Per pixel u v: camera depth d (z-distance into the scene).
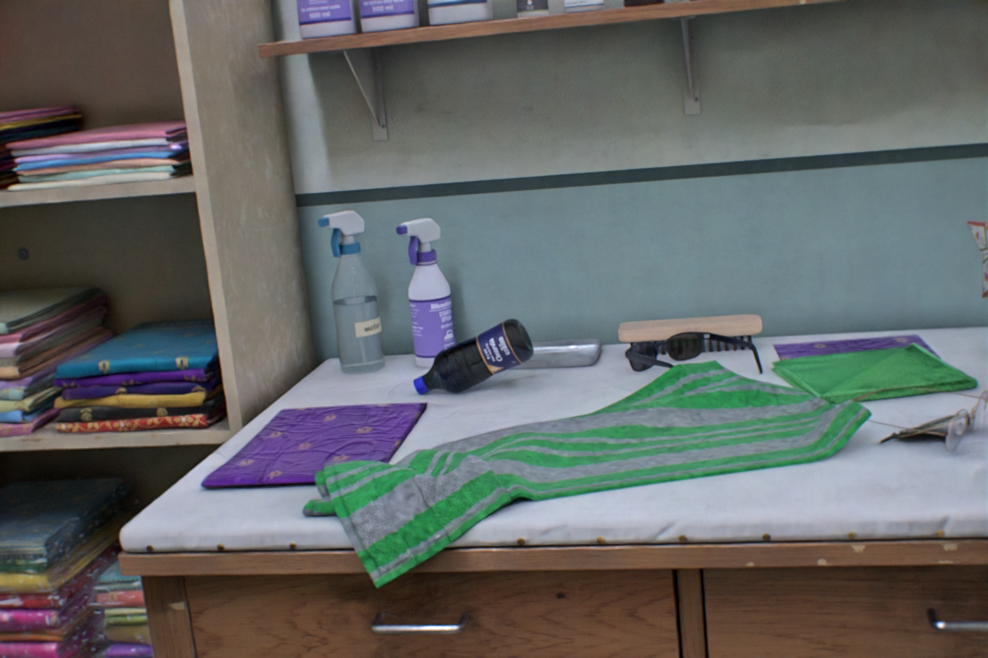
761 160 1.891
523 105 1.938
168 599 1.435
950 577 1.266
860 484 1.309
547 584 1.346
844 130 1.861
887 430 1.463
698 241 1.934
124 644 1.928
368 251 2.032
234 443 1.657
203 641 1.437
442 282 1.923
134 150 1.743
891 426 1.475
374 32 1.827
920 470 1.331
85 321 2.044
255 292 1.856
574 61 1.910
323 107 1.995
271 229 1.929
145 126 1.903
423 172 1.989
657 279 1.958
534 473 1.407
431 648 1.387
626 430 1.505
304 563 1.361
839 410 1.429
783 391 1.600
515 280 1.999
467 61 1.939
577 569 1.306
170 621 1.441
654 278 1.959
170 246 2.086
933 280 1.884
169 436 1.811
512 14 1.911
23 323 1.874
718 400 1.570
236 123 1.820
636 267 1.960
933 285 1.886
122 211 2.088
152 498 2.194
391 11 1.811
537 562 1.312
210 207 1.723
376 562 1.327
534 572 1.345
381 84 1.967
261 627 1.419
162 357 1.808
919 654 1.289
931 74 1.823
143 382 1.815
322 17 1.829
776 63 1.858
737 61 1.867
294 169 2.025
